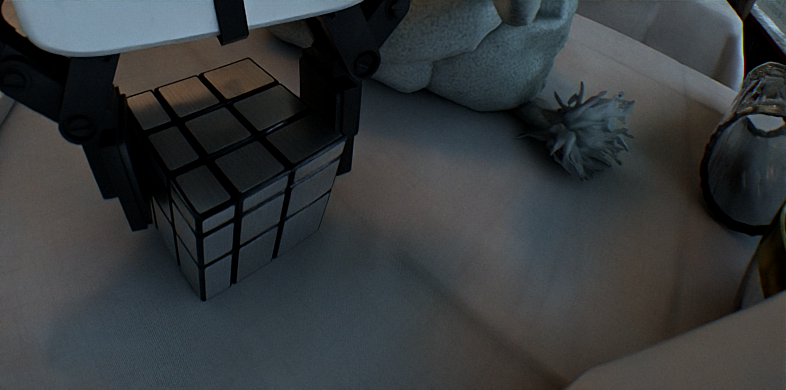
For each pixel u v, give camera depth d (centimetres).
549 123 17.9
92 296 10.6
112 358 8.7
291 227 12.2
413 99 22.5
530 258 11.9
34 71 9.0
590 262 11.0
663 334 6.7
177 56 25.6
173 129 11.5
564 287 10.3
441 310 10.5
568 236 12.6
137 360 8.8
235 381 8.5
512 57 18.8
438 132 19.7
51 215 13.4
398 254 12.9
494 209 14.6
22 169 15.3
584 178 14.9
